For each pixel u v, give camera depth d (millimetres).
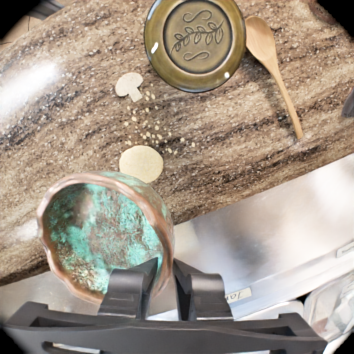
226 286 213
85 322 82
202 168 371
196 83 224
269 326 87
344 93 328
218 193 403
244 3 251
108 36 256
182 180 379
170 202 400
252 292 213
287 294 212
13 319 73
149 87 296
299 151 377
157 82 294
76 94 287
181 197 397
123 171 348
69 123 306
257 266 218
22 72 261
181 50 206
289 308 203
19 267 446
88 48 260
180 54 207
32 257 434
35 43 245
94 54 265
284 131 353
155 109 312
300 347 72
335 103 336
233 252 246
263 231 254
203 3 185
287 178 404
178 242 295
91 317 86
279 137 358
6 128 295
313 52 290
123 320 87
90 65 271
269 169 389
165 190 385
